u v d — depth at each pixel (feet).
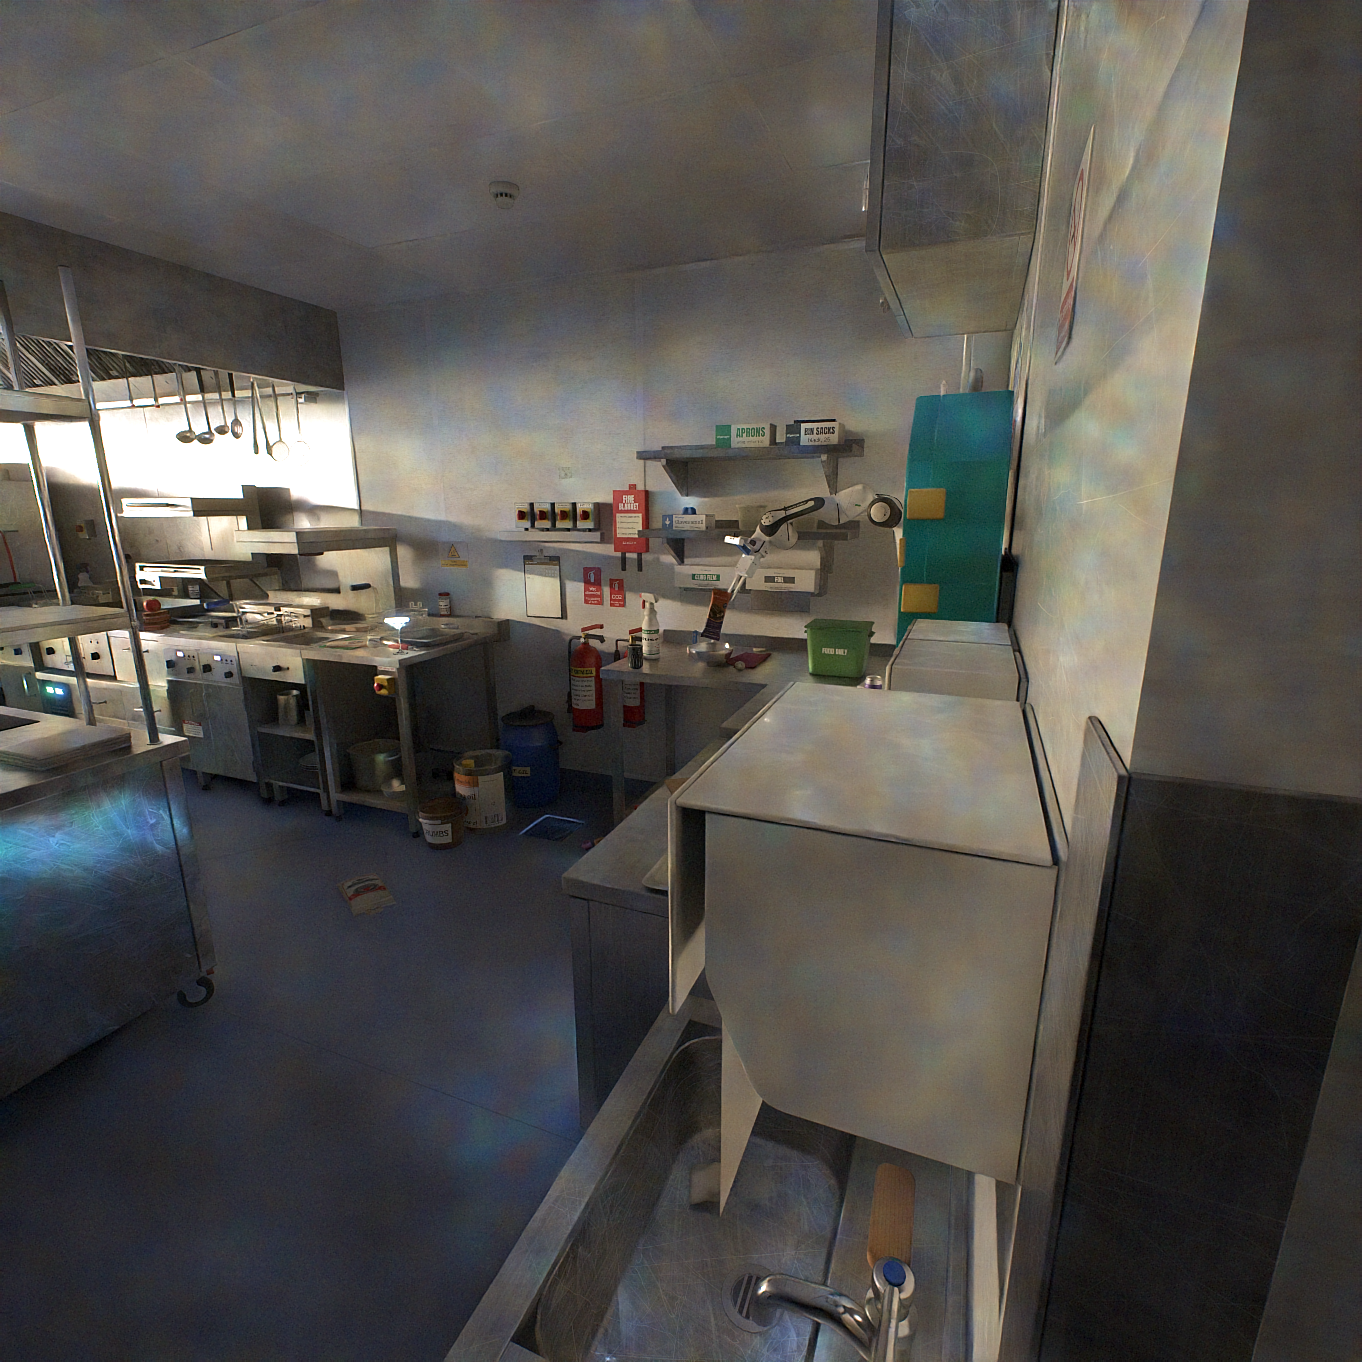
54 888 6.063
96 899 6.372
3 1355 4.467
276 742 12.580
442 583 13.398
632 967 4.415
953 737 1.314
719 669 9.791
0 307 6.210
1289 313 0.528
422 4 5.011
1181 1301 0.716
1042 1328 0.785
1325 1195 0.654
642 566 11.767
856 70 5.814
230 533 14.499
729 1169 1.307
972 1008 0.946
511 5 5.026
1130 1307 0.738
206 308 10.783
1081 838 0.763
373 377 12.942
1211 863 0.618
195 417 14.829
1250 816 0.599
